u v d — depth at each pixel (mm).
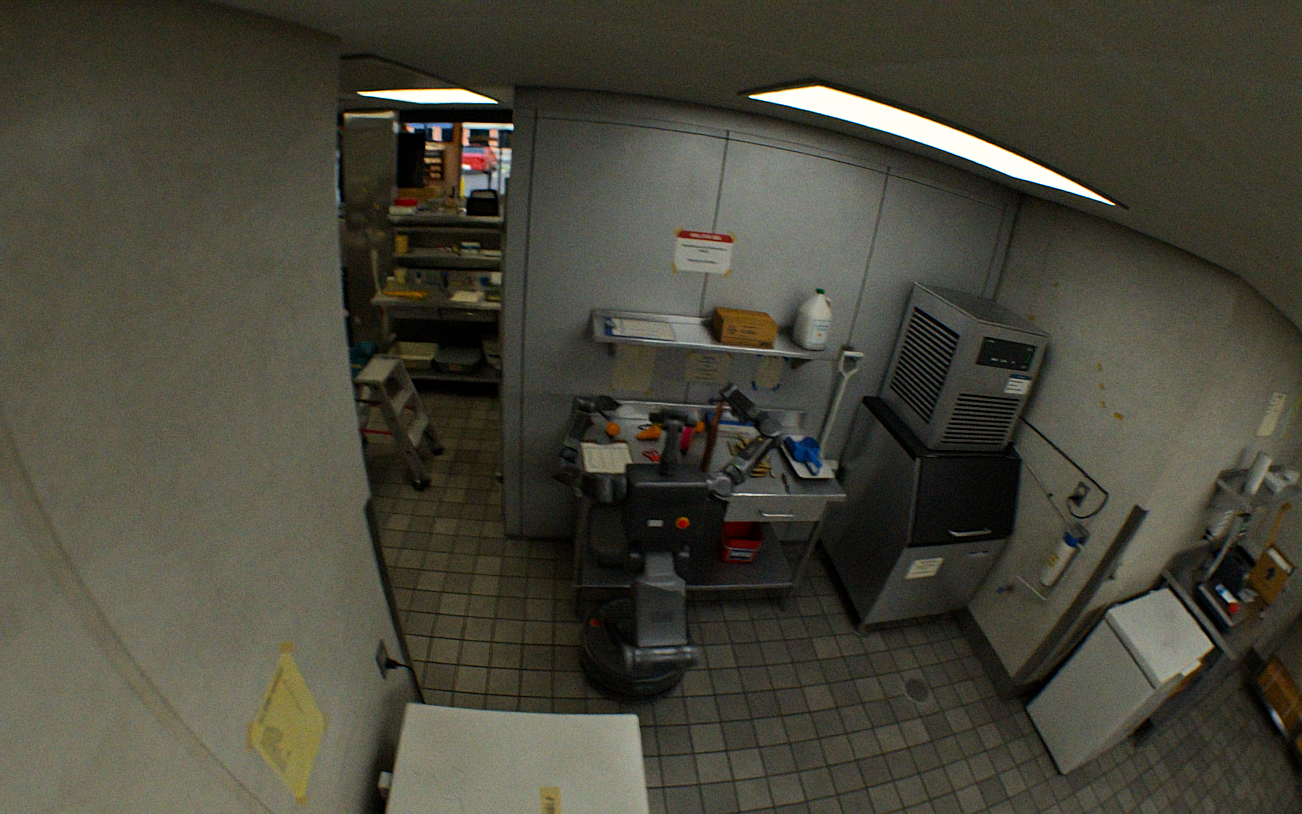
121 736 336
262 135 630
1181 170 460
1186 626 1512
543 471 2956
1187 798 1223
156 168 416
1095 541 1804
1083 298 1954
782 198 2324
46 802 186
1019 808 1593
